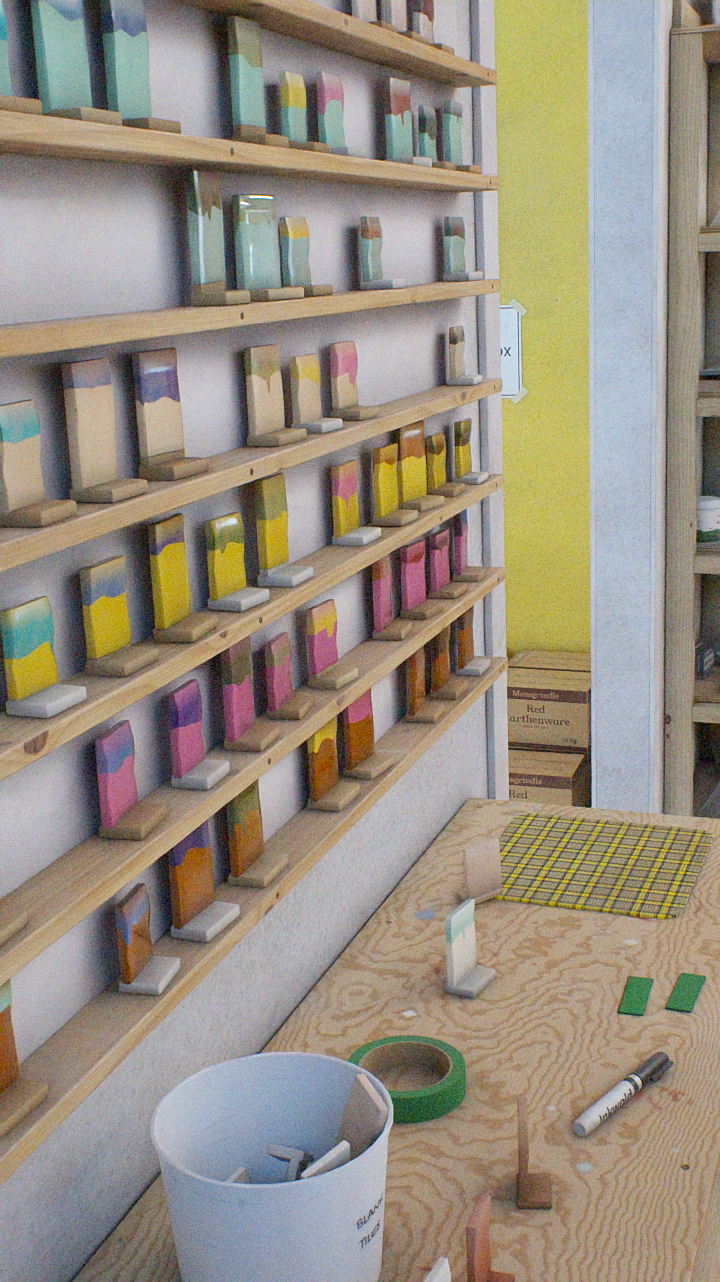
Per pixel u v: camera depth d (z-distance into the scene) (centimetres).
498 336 198.6
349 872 158.2
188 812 108.3
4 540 85.5
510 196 382.2
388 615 156.8
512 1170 117.8
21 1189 101.1
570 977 148.6
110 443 100.5
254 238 120.8
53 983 101.3
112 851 101.6
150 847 102.8
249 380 123.1
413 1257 108.0
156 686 102.5
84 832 104.2
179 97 112.1
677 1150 119.4
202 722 120.8
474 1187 115.8
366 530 145.3
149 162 105.3
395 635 154.2
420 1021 141.3
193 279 112.1
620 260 313.4
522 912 163.7
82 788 103.6
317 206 138.1
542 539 401.8
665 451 339.7
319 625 137.4
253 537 128.3
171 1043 121.1
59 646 100.0
